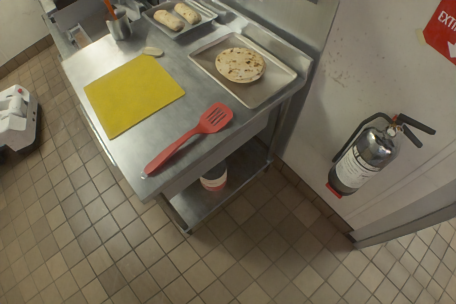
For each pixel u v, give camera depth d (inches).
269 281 54.01
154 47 40.58
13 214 58.84
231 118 32.28
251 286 53.43
